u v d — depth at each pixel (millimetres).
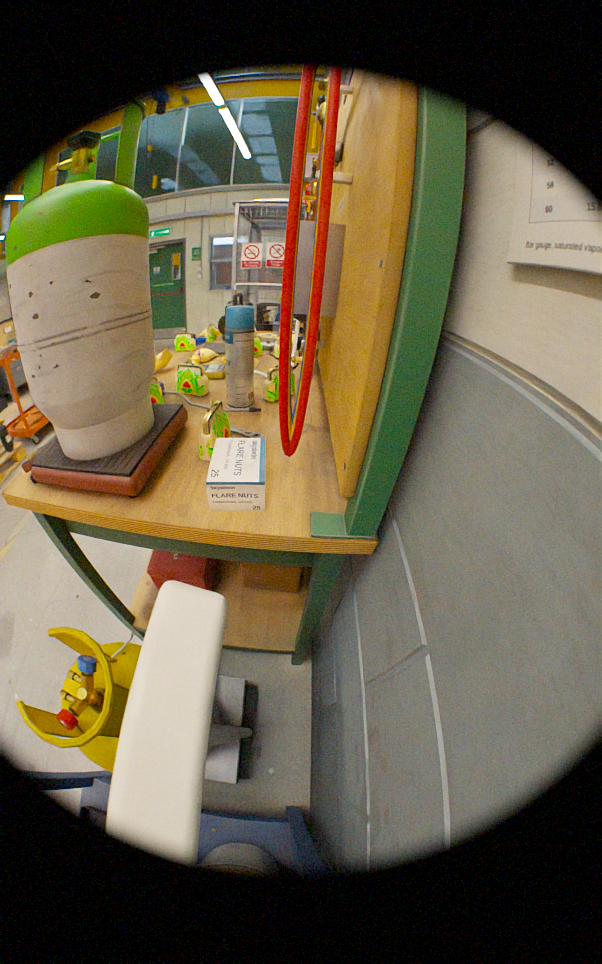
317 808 392
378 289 203
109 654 391
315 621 608
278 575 866
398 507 336
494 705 106
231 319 513
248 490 371
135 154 177
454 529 206
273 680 861
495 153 79
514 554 132
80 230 176
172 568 796
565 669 69
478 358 181
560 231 64
